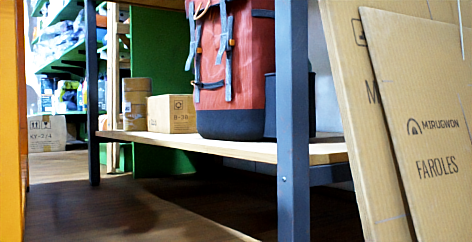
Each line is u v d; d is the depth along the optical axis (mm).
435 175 490
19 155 386
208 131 926
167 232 907
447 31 605
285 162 572
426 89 530
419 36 557
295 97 563
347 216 1021
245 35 825
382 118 485
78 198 1285
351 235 866
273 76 806
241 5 836
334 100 1241
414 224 448
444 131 527
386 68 494
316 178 594
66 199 1273
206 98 915
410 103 502
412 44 541
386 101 478
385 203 454
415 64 531
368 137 464
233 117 849
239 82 835
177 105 1190
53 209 1142
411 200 453
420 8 595
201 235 881
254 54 823
